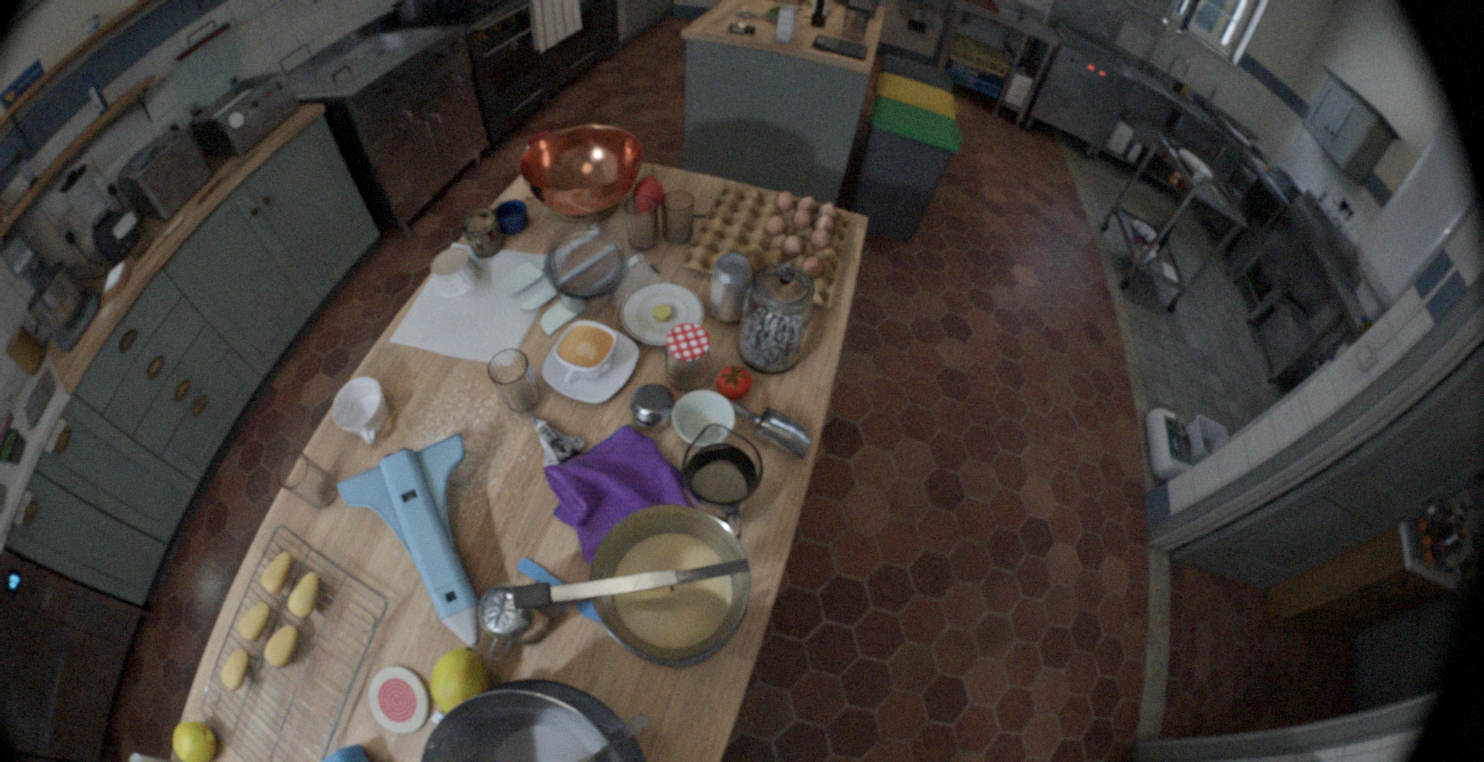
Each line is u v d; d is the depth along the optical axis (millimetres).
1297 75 1870
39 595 560
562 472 696
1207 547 1362
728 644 627
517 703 434
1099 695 1274
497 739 453
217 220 1242
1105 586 1501
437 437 765
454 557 613
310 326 1957
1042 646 1395
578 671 595
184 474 1324
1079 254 2551
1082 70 2741
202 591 1264
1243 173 2451
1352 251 1519
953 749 1225
